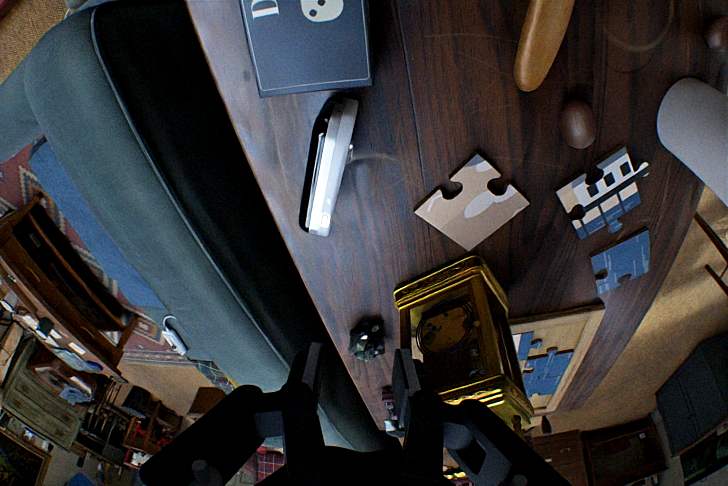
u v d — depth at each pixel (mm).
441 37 188
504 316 315
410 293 323
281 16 149
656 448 2670
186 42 332
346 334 410
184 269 338
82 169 253
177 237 316
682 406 1970
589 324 354
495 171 242
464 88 209
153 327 2073
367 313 378
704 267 1345
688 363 2002
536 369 430
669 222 258
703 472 1441
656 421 2783
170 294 364
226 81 216
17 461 2203
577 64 185
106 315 1804
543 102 207
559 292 334
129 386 3062
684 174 221
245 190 446
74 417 2868
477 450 120
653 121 198
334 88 174
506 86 204
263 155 255
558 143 226
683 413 1933
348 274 337
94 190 268
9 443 2200
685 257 1314
